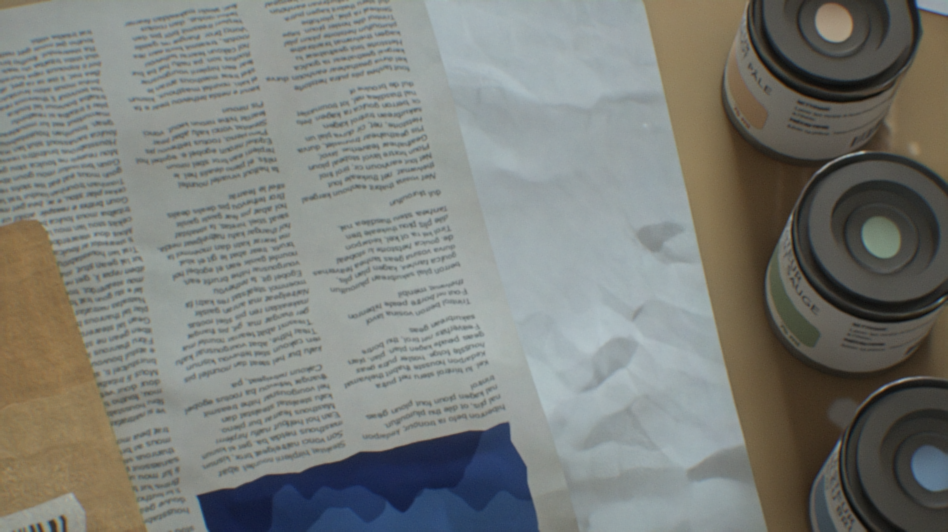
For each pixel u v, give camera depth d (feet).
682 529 2.449
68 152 2.522
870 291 2.417
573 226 2.571
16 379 2.406
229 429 2.412
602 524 2.419
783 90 2.539
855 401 2.553
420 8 2.646
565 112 2.633
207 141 2.545
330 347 2.459
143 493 2.379
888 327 2.441
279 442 2.407
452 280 2.506
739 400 2.541
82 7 2.622
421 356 2.460
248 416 2.419
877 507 2.325
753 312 2.584
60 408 2.396
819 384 2.557
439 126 2.580
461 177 2.560
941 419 2.386
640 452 2.464
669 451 2.478
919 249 2.460
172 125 2.548
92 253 2.478
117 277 2.471
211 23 2.618
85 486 2.361
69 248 2.478
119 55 2.588
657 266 2.580
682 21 2.721
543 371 2.468
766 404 2.542
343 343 2.462
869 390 2.559
